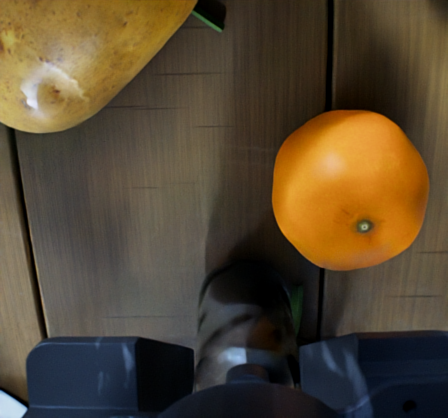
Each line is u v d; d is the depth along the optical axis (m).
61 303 0.307
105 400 0.169
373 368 0.161
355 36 0.256
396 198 0.229
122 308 0.307
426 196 0.241
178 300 0.306
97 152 0.276
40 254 0.296
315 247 0.240
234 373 0.147
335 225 0.233
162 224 0.290
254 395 0.136
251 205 0.286
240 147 0.275
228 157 0.277
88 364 0.168
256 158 0.277
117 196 0.284
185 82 0.264
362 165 0.227
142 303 0.306
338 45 0.257
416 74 0.262
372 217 0.231
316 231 0.236
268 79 0.263
